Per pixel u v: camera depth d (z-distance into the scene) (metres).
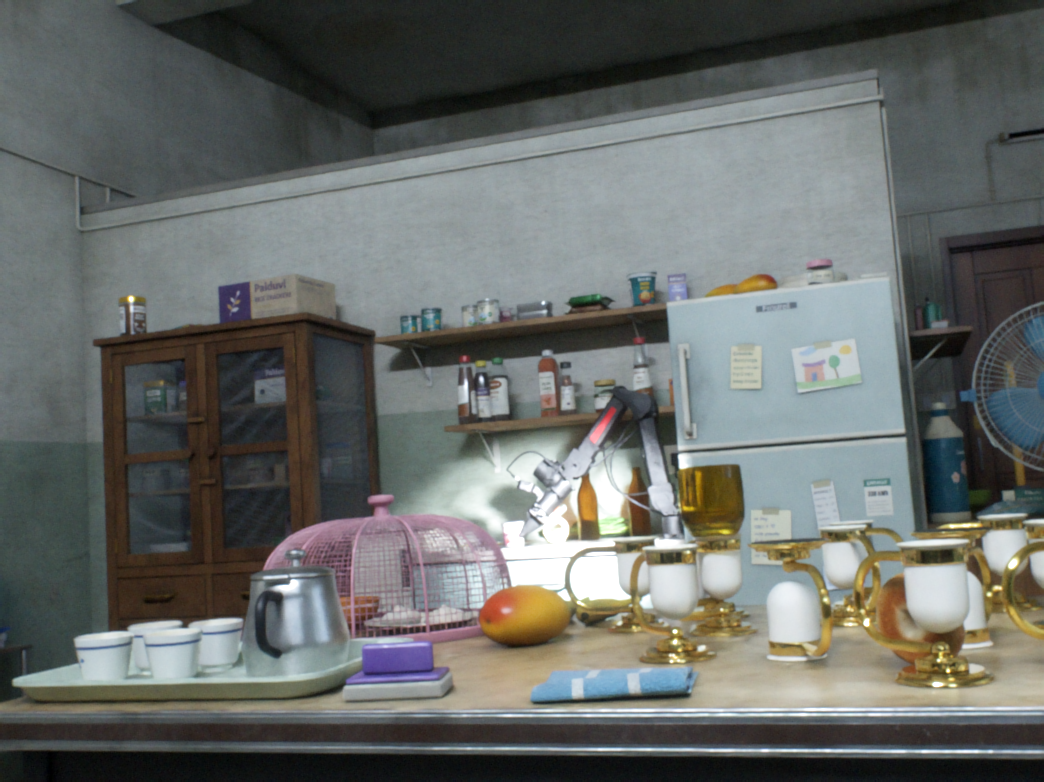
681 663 1.171
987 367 5.707
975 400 2.916
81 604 4.060
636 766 0.982
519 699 1.022
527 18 5.619
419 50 5.926
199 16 5.144
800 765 0.938
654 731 0.934
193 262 4.077
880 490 2.654
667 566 1.194
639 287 3.362
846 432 2.688
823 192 3.381
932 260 5.726
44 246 4.053
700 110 3.520
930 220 5.756
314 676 1.099
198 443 3.448
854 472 2.676
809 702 0.920
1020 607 1.402
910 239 5.765
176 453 3.471
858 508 2.667
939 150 5.767
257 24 5.483
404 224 3.818
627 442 3.516
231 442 3.893
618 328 3.553
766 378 2.758
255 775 1.099
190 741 1.074
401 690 1.059
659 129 3.558
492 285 3.699
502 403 3.472
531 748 0.967
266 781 1.095
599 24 5.748
